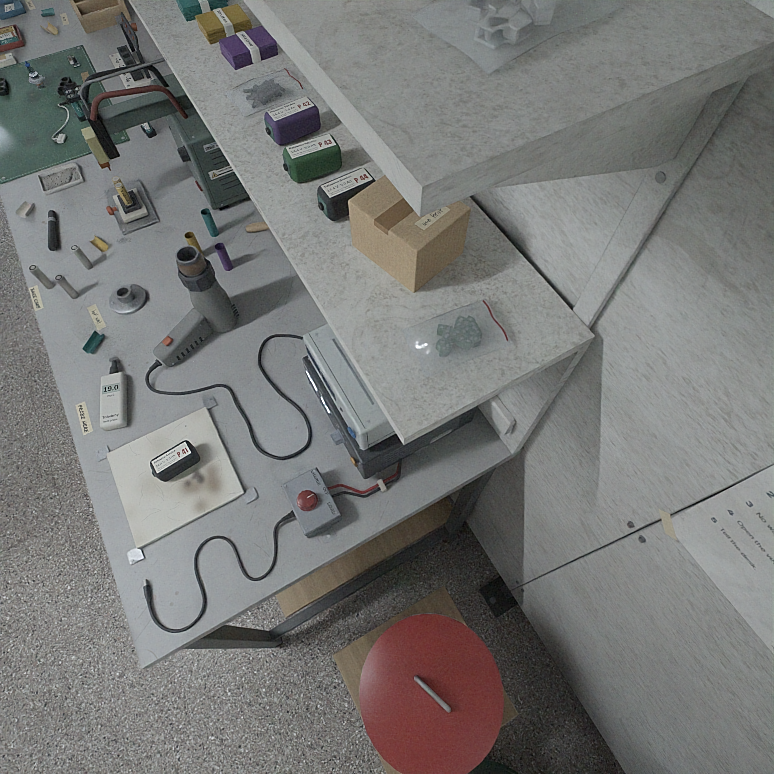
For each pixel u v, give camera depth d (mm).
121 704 1546
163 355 1019
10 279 2310
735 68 307
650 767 1144
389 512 913
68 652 1612
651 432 618
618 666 1045
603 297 569
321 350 843
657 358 554
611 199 511
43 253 1201
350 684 1272
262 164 754
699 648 741
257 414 1004
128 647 1617
